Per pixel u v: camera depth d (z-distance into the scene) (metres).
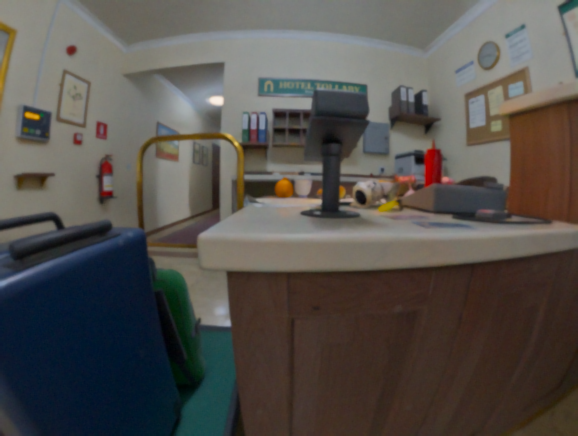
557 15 0.713
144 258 0.396
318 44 2.382
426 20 1.809
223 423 0.469
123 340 0.302
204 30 2.169
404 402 0.312
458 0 1.392
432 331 0.293
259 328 0.274
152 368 0.374
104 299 0.273
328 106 0.295
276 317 0.273
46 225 1.425
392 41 2.325
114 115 2.285
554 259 0.300
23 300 0.139
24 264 0.157
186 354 0.554
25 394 0.108
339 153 0.364
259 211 0.414
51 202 1.482
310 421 0.308
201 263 0.219
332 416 0.307
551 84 0.955
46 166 1.396
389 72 2.471
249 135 2.336
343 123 0.315
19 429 0.087
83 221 1.916
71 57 1.414
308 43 2.374
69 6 1.146
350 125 0.320
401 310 0.285
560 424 0.351
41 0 0.841
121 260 0.324
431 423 0.331
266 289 0.268
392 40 2.303
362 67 2.448
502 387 0.339
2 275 0.126
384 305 0.281
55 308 0.181
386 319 0.292
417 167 2.178
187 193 4.892
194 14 1.857
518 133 0.450
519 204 0.466
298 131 2.462
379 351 0.292
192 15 1.868
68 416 0.151
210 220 5.021
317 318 0.281
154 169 3.426
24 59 0.925
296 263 0.224
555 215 0.356
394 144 2.592
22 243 0.159
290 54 2.383
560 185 0.341
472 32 1.586
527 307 0.309
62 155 1.574
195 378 0.574
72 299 0.210
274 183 2.533
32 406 0.110
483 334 0.305
